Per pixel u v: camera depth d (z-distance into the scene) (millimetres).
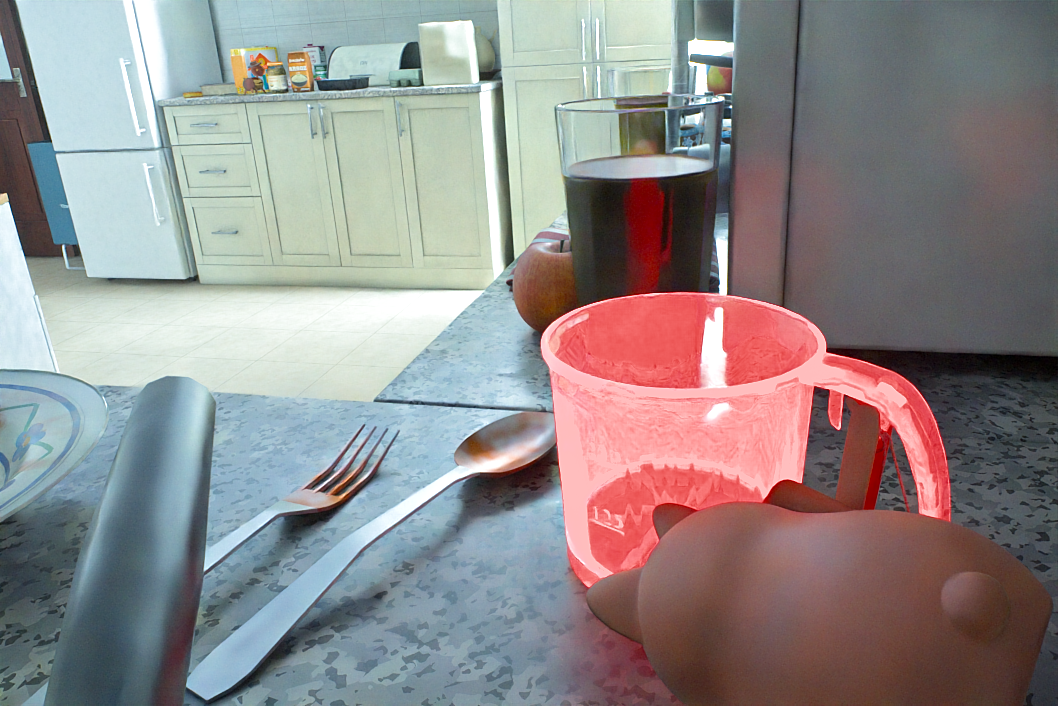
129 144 3822
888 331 433
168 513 166
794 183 419
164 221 3930
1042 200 392
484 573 297
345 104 3547
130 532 158
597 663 252
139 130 3734
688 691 198
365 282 3848
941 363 450
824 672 168
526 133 3543
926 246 413
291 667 257
